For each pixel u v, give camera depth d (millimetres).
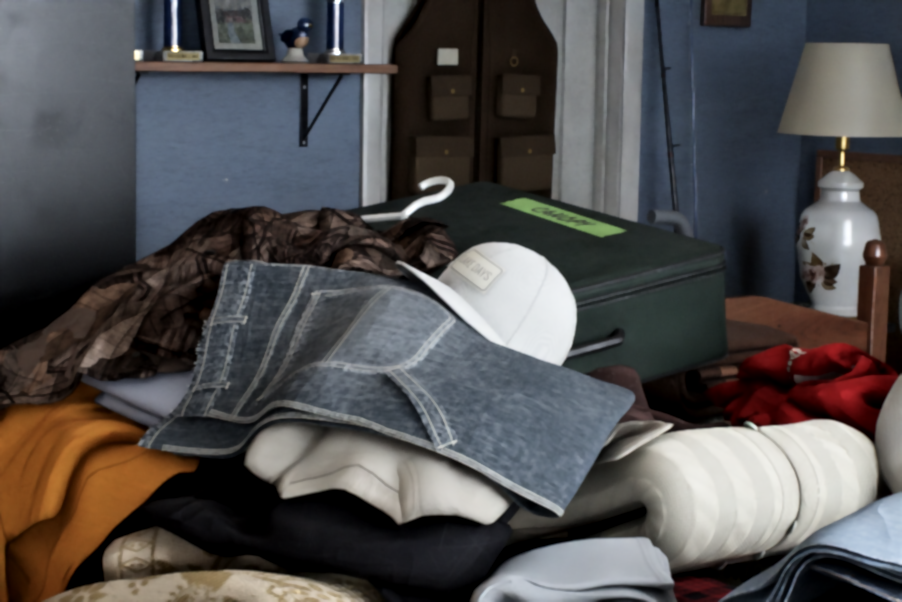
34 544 2233
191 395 2182
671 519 2010
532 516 2163
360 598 1884
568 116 4867
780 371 2488
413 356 2055
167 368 2275
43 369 2351
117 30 3433
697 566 2172
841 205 4572
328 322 2170
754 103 5165
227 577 1746
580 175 4916
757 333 2887
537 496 1910
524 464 1934
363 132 4355
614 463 2084
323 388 2016
